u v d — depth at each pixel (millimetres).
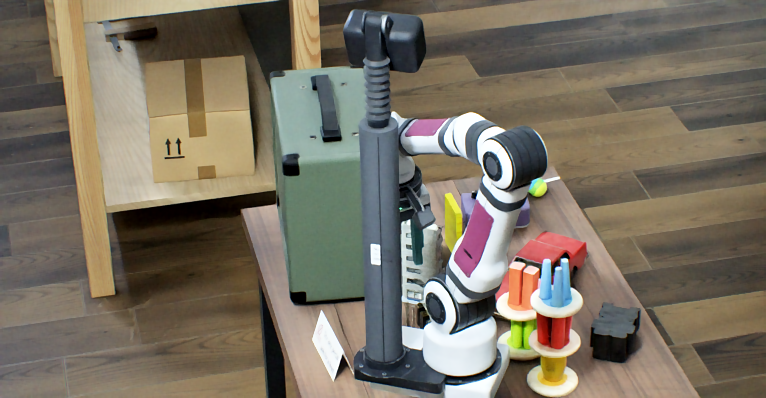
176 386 4115
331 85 3096
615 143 5037
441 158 4989
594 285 3066
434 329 2534
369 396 2814
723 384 4071
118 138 4672
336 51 5580
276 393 3471
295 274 2980
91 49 5129
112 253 4609
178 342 4264
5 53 5626
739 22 5687
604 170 4910
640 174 4887
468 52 5552
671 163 4934
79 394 4098
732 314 4307
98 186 4282
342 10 5837
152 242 4650
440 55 5539
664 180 4856
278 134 2963
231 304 4396
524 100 5271
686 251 4550
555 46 5573
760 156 4955
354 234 2954
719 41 5574
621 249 4566
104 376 4155
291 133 2952
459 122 2352
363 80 3109
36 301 4428
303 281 2989
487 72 5432
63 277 4518
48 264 4572
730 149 4992
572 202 3302
